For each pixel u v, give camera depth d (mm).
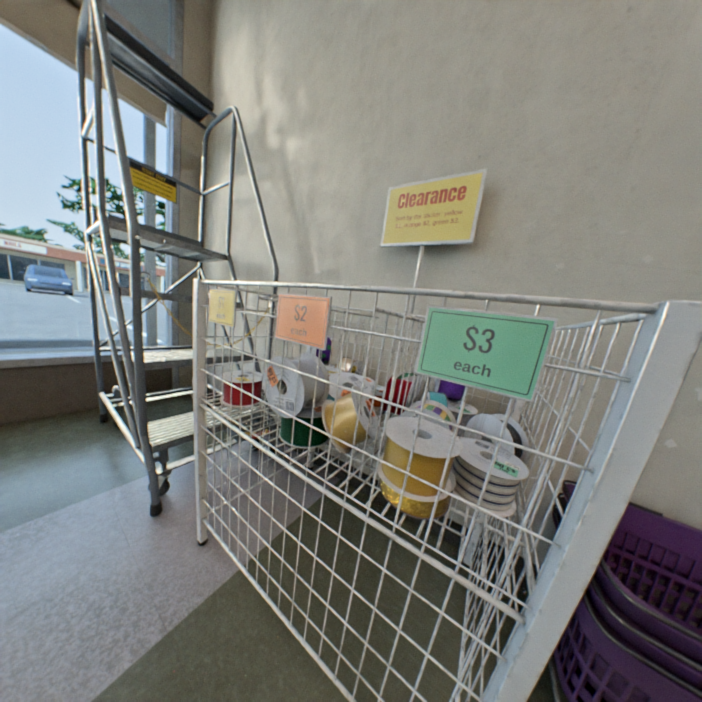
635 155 464
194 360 546
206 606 523
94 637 443
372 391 695
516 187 589
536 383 185
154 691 391
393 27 722
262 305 1248
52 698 366
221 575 592
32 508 679
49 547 585
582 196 519
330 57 868
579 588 176
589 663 339
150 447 714
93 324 1067
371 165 817
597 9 469
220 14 1255
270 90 1075
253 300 1291
